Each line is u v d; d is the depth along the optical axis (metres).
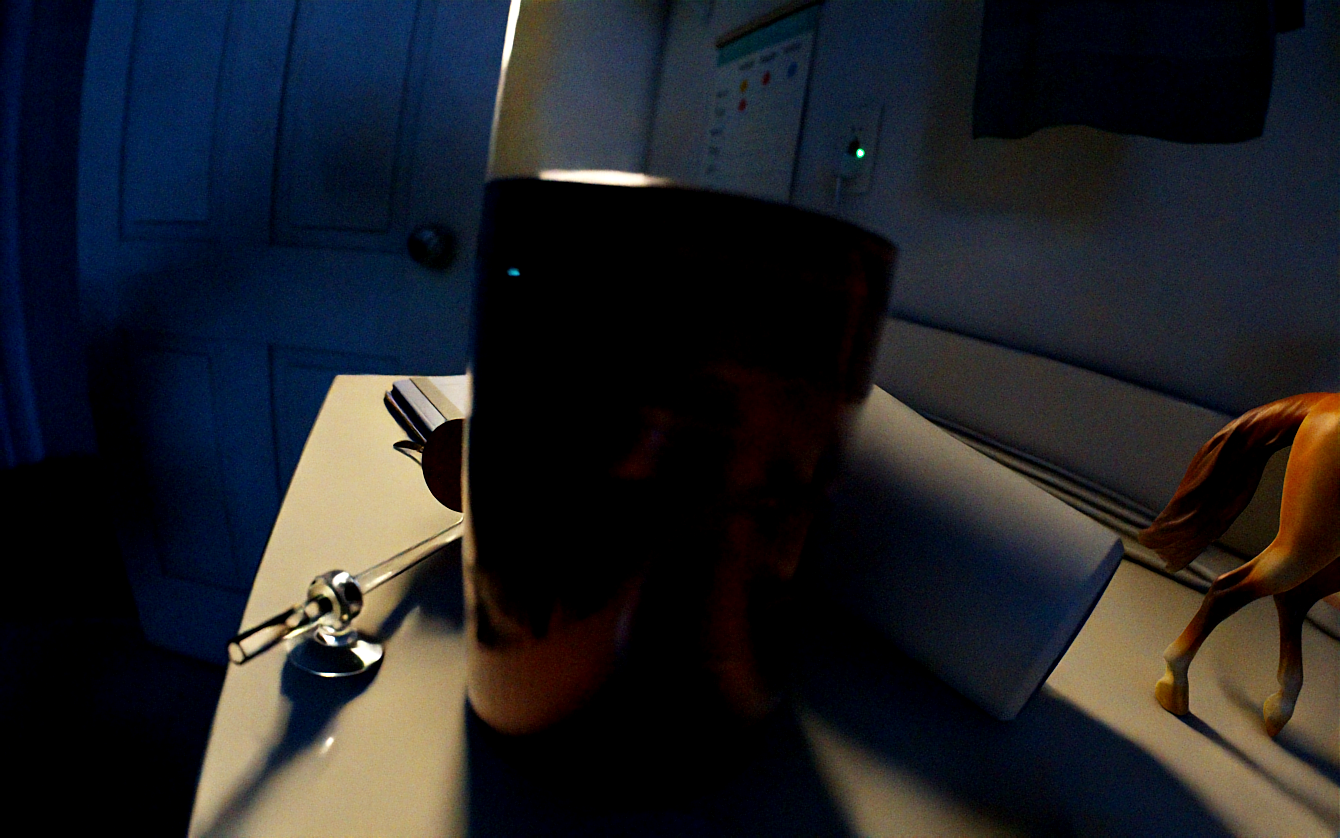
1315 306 0.241
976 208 0.492
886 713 0.137
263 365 0.785
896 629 0.144
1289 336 0.258
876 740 0.127
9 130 1.087
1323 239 0.231
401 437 0.275
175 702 0.837
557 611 0.088
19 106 1.106
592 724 0.093
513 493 0.087
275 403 0.814
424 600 0.155
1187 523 0.153
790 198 0.754
